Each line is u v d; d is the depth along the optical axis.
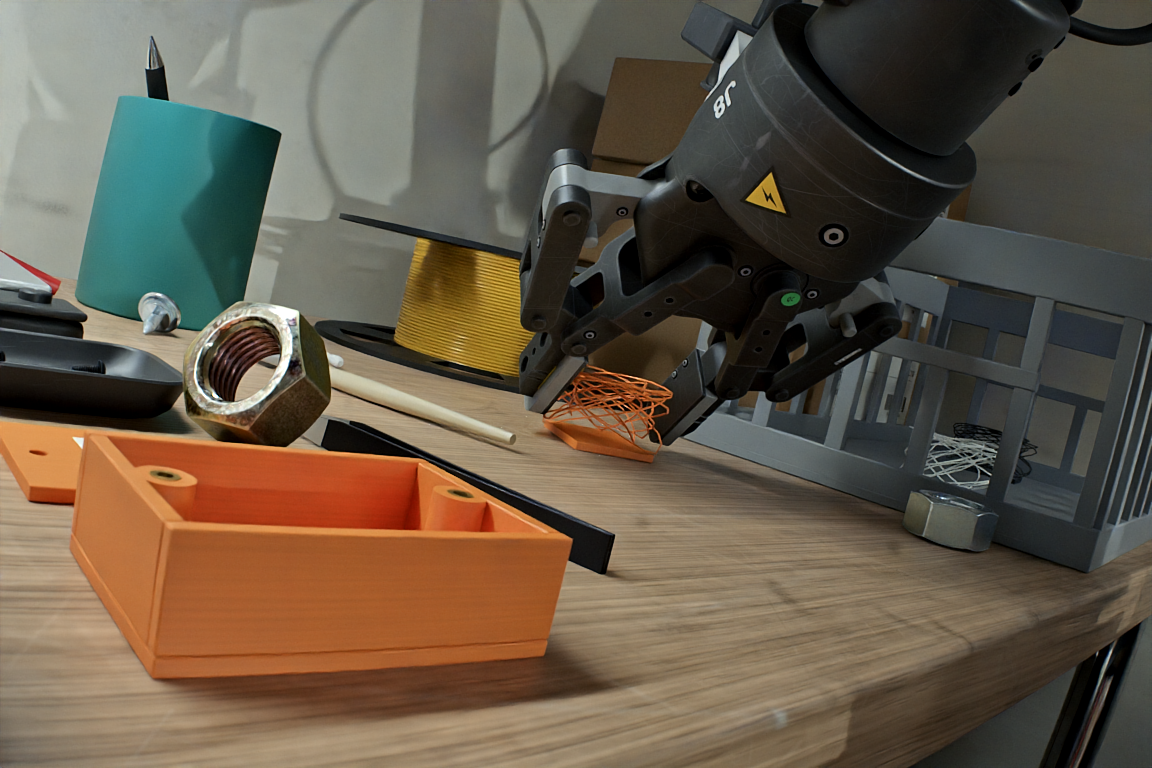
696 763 0.139
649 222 0.300
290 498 0.167
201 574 0.115
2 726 0.090
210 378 0.236
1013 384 0.370
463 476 0.235
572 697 0.143
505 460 0.312
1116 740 0.669
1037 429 0.746
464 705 0.132
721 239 0.307
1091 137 0.732
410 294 0.550
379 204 0.667
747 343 0.338
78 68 0.498
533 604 0.152
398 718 0.123
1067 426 0.730
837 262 0.279
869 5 0.244
